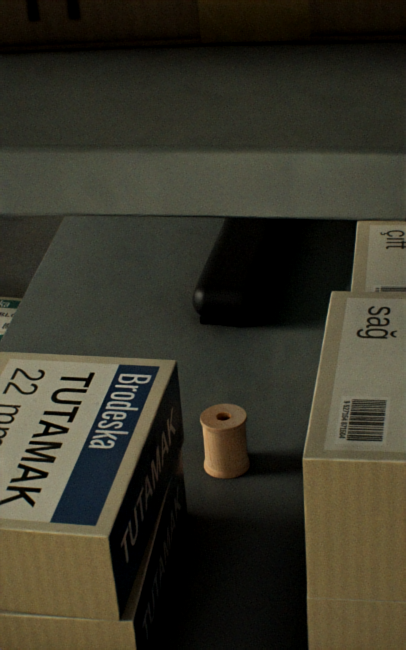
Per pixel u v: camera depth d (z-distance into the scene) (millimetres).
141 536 858
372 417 759
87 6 678
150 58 677
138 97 639
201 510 994
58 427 875
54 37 688
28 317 1219
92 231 1338
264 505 994
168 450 916
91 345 1177
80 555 798
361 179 588
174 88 645
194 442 1060
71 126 618
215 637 890
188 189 602
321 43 679
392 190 588
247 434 1063
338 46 675
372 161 583
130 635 824
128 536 829
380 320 836
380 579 767
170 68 664
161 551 900
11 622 832
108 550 793
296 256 1275
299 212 600
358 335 825
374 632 787
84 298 1239
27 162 607
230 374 1129
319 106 618
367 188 589
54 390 908
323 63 658
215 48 682
